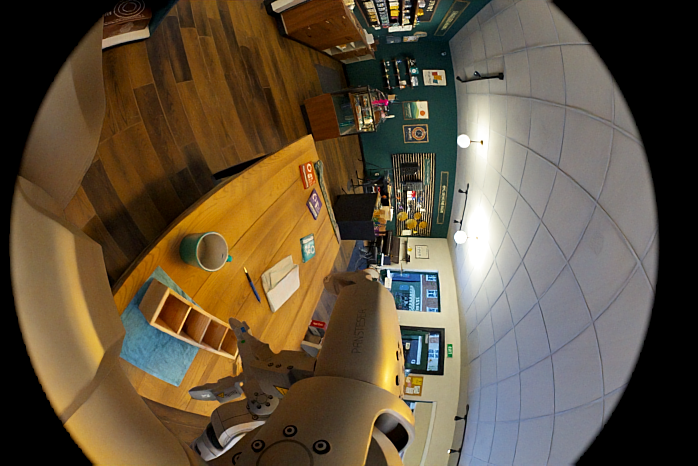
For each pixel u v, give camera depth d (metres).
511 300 1.774
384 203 5.726
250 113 1.340
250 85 1.253
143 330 0.224
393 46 2.853
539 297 1.176
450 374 3.094
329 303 3.240
